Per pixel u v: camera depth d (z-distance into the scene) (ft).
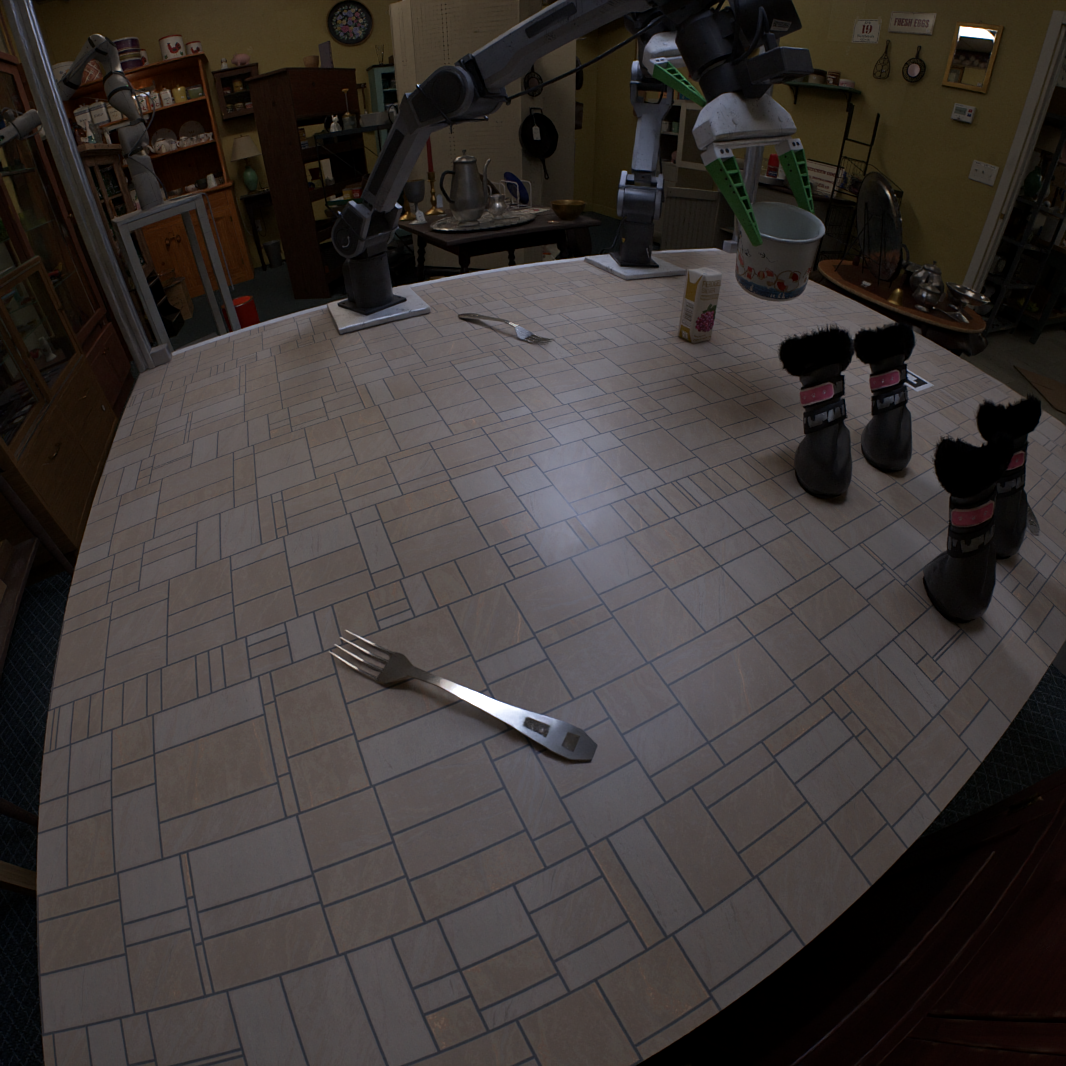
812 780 0.852
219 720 0.947
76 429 5.071
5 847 2.535
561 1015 0.601
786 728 0.934
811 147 8.776
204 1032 0.533
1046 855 0.916
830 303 2.786
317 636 1.105
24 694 3.510
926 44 5.463
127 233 4.230
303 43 9.524
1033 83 4.368
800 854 0.757
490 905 0.727
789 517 1.366
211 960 0.620
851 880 0.710
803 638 1.083
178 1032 0.524
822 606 1.144
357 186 8.651
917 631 1.077
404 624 1.131
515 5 5.707
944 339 4.694
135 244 9.862
